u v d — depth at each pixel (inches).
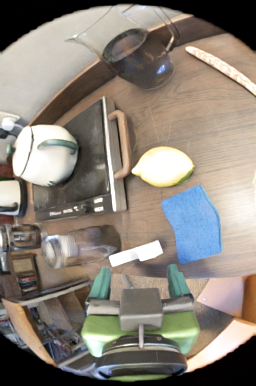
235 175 8.23
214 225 7.94
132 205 12.32
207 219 8.19
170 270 7.85
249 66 6.79
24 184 24.76
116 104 13.72
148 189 11.60
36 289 92.41
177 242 9.11
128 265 12.30
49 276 89.07
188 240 8.73
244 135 7.80
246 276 31.70
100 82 14.52
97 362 2.73
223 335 7.96
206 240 8.13
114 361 2.51
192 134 9.82
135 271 11.90
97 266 14.28
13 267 81.29
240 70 7.30
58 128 11.99
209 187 9.17
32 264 93.16
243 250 7.64
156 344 3.08
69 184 13.99
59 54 10.73
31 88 14.21
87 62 12.78
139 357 2.54
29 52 9.09
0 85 11.53
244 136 7.81
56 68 12.51
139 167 9.25
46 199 16.54
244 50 6.64
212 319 35.26
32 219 23.11
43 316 89.24
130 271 12.17
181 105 10.21
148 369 2.37
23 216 25.39
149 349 2.89
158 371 2.30
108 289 7.62
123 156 10.91
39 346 20.84
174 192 10.49
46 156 10.88
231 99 8.08
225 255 8.28
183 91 10.07
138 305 4.17
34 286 90.29
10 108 16.15
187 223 8.84
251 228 7.49
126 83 13.18
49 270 88.47
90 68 12.24
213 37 7.95
